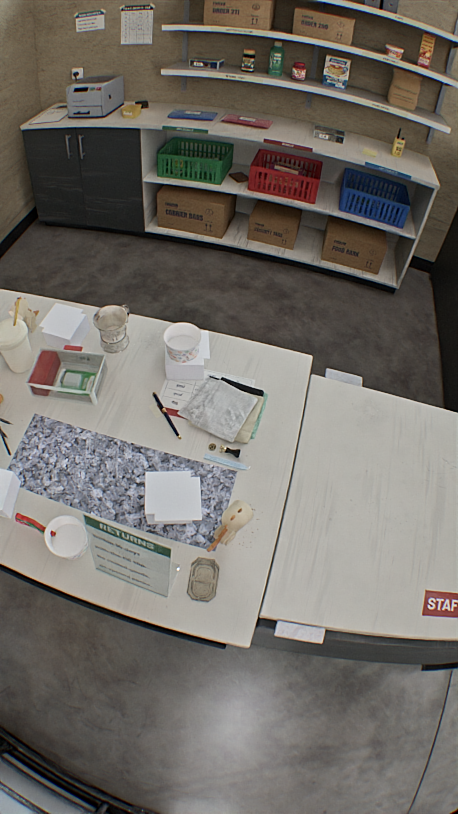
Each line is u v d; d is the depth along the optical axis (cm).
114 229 285.6
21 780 82.0
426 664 132.4
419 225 220.9
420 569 82.0
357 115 210.4
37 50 203.5
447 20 135.5
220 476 93.2
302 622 75.9
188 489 85.0
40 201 267.6
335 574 81.7
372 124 212.2
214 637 73.7
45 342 111.6
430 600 77.8
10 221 268.3
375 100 181.0
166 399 103.4
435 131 200.3
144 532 85.2
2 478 82.9
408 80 167.9
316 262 263.7
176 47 197.7
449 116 188.2
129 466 93.2
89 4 172.7
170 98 229.9
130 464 93.5
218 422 98.9
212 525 86.9
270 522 87.9
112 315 109.1
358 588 79.9
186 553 83.3
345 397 106.7
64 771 108.0
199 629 74.5
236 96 220.7
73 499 87.8
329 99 207.1
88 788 99.0
